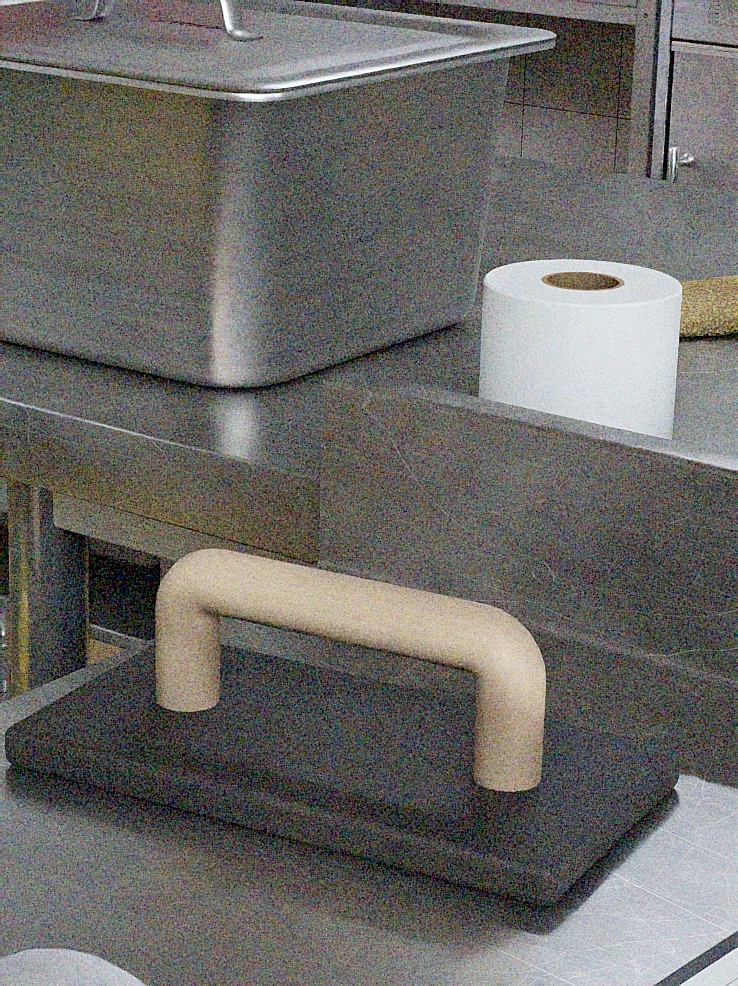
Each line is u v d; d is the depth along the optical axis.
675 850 0.777
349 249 1.206
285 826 0.773
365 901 0.739
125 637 1.442
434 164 1.248
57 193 1.199
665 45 3.496
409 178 1.232
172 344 1.186
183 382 1.200
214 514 1.103
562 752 0.812
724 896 0.748
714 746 0.854
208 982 0.691
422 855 0.751
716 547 0.899
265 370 1.181
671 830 0.790
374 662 0.919
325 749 0.809
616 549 0.925
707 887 0.753
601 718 0.874
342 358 1.231
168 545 1.177
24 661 1.246
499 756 0.779
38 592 1.231
